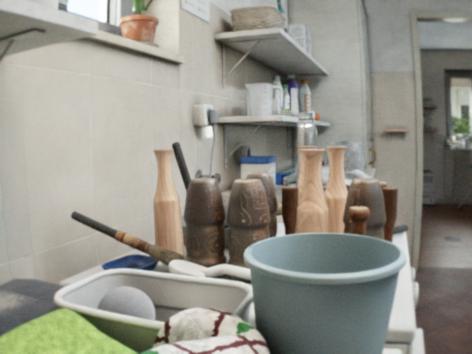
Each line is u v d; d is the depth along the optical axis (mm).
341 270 425
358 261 414
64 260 797
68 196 812
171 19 1230
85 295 481
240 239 660
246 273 618
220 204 700
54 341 345
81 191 849
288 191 767
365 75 2526
